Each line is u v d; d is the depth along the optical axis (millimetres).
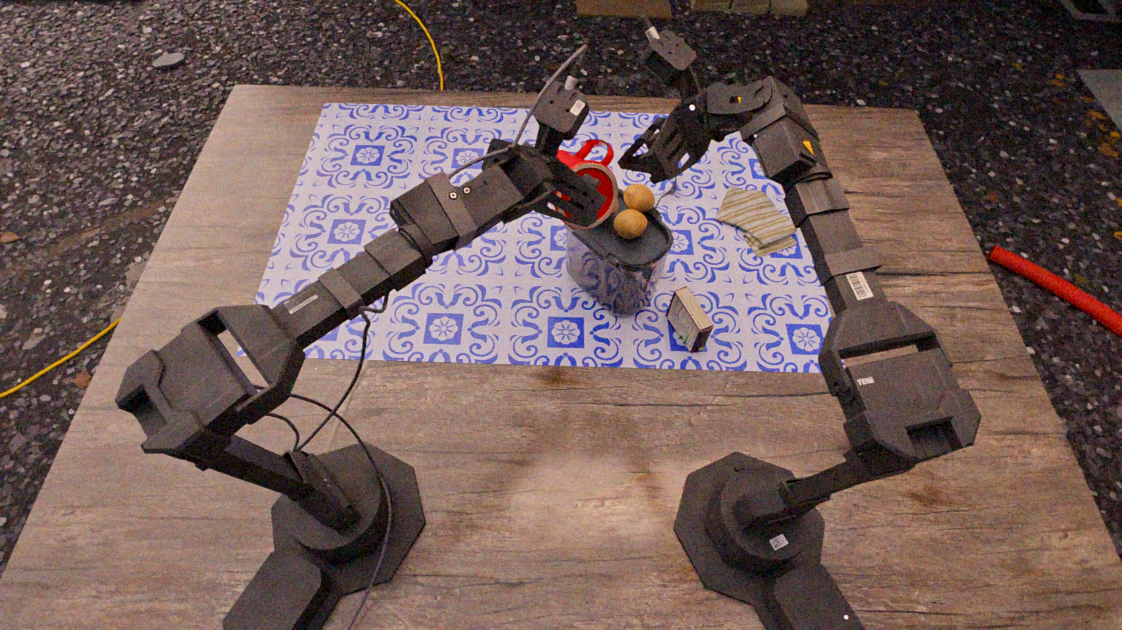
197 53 2901
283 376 480
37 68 2814
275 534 826
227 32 2991
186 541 825
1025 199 2521
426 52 2941
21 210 2319
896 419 471
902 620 798
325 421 669
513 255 1116
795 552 765
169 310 1029
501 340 1016
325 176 1212
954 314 1076
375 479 800
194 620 772
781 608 756
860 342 502
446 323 1031
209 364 476
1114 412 1982
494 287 1075
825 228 550
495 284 1079
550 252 1122
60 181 2409
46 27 3051
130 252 2225
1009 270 2312
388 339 1011
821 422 953
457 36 3020
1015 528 869
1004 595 818
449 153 1258
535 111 633
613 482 891
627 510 869
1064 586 826
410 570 816
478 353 1001
